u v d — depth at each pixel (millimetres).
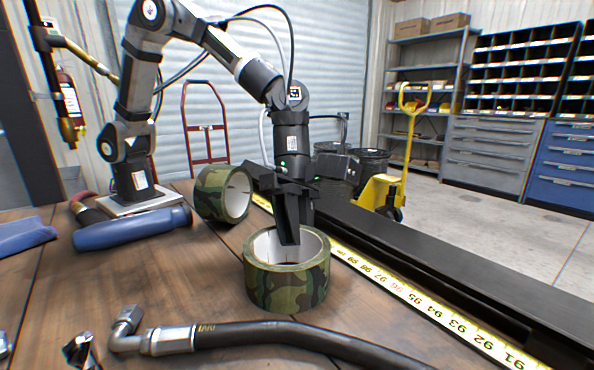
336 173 343
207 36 414
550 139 2600
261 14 2818
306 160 394
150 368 250
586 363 254
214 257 419
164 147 2568
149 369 249
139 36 449
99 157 2336
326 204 559
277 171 365
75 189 1915
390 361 235
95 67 660
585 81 2680
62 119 645
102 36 2138
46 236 456
